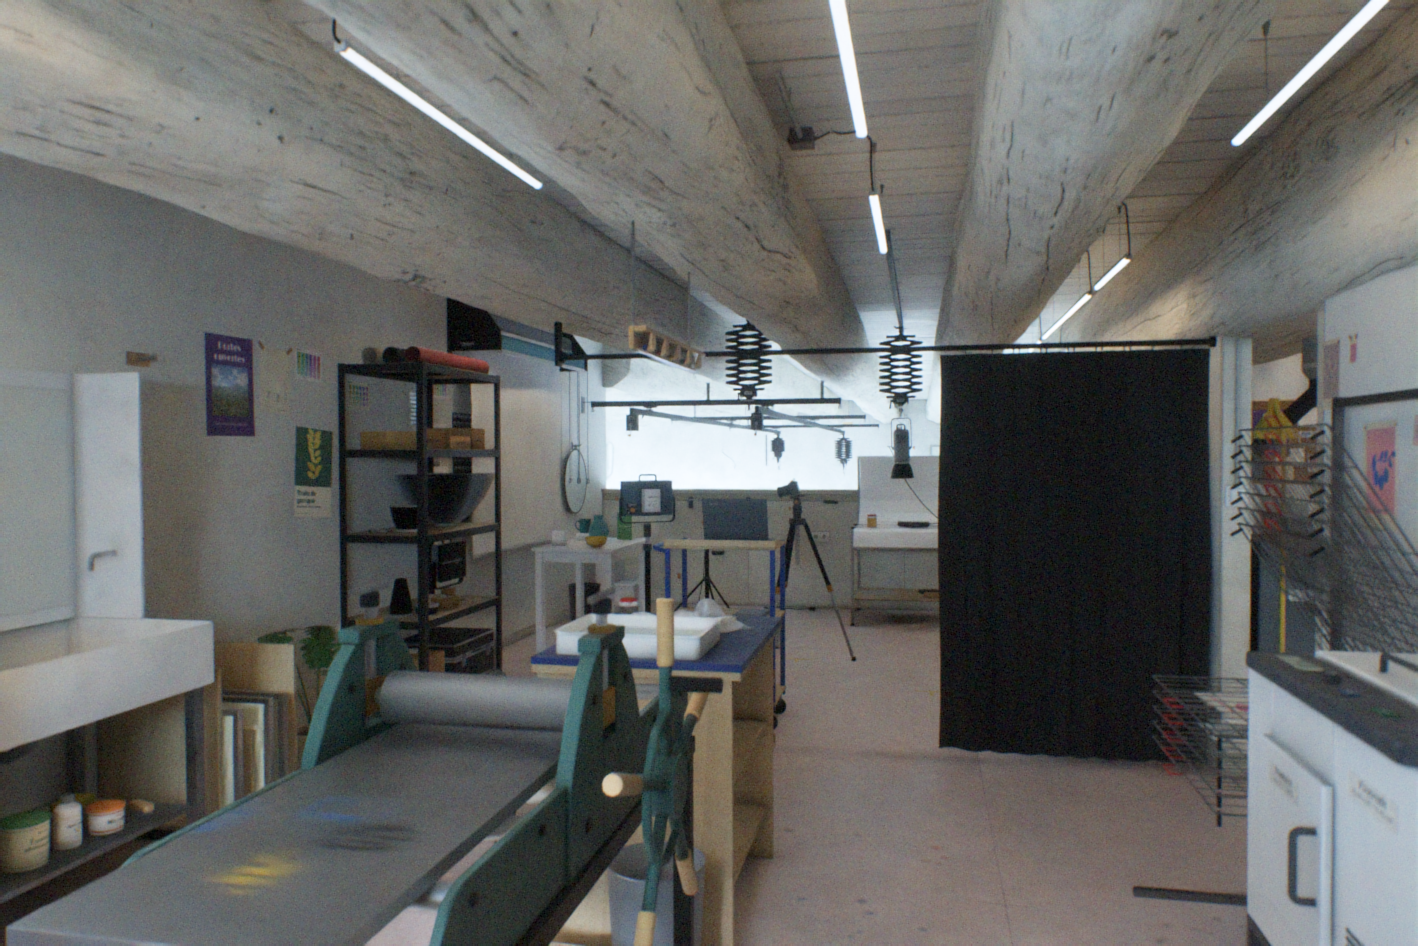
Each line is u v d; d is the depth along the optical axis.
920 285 6.617
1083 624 4.265
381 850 1.226
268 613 4.465
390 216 2.983
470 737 1.715
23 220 3.246
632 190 2.319
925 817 3.700
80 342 3.466
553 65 1.584
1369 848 1.395
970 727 4.372
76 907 1.074
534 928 1.363
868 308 7.646
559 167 2.127
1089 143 1.928
